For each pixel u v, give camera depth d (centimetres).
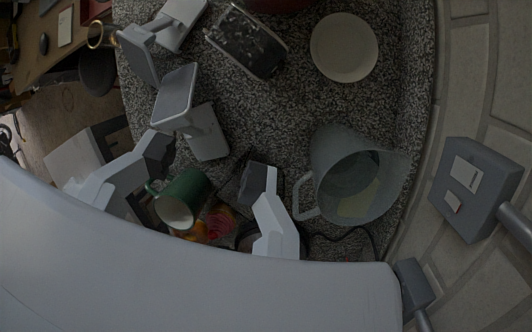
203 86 28.0
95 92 67.8
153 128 31.6
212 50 25.6
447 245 17.1
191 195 28.1
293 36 24.2
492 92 10.7
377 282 6.1
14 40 29.6
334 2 21.4
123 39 17.0
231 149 32.3
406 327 20.6
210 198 37.2
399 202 27.0
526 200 7.0
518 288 5.2
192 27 24.1
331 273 5.8
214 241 43.1
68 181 35.6
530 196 6.6
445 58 16.8
